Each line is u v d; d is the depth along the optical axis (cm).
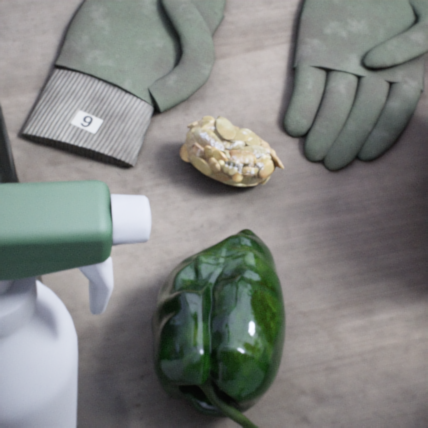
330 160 70.8
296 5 77.9
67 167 69.0
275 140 71.7
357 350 64.7
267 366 58.0
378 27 76.2
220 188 69.4
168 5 74.3
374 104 72.7
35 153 69.2
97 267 42.9
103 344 63.1
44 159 69.1
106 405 61.3
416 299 66.8
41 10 75.2
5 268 41.2
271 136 71.9
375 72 74.3
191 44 72.8
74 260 41.2
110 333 63.5
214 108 72.5
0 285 42.8
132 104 71.0
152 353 63.2
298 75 73.6
